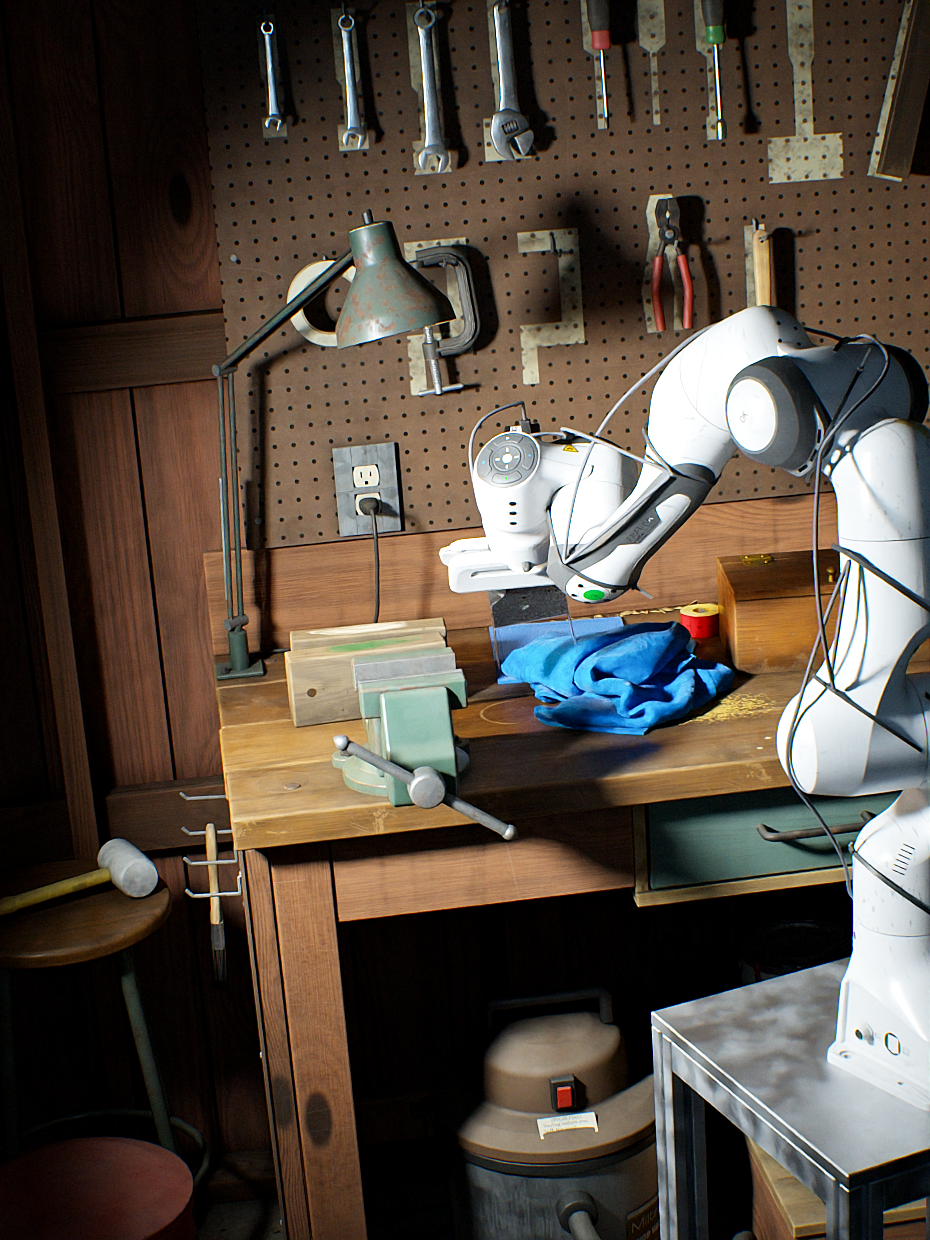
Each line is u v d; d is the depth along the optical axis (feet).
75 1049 11.394
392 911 8.960
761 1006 7.907
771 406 7.028
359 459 10.240
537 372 10.263
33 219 10.172
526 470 8.145
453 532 10.483
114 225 10.291
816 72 10.026
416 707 8.167
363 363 10.148
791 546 10.721
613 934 11.598
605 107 9.806
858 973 7.425
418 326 8.758
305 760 9.136
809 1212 9.781
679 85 9.965
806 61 10.005
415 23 9.629
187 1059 11.491
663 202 9.975
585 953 11.609
